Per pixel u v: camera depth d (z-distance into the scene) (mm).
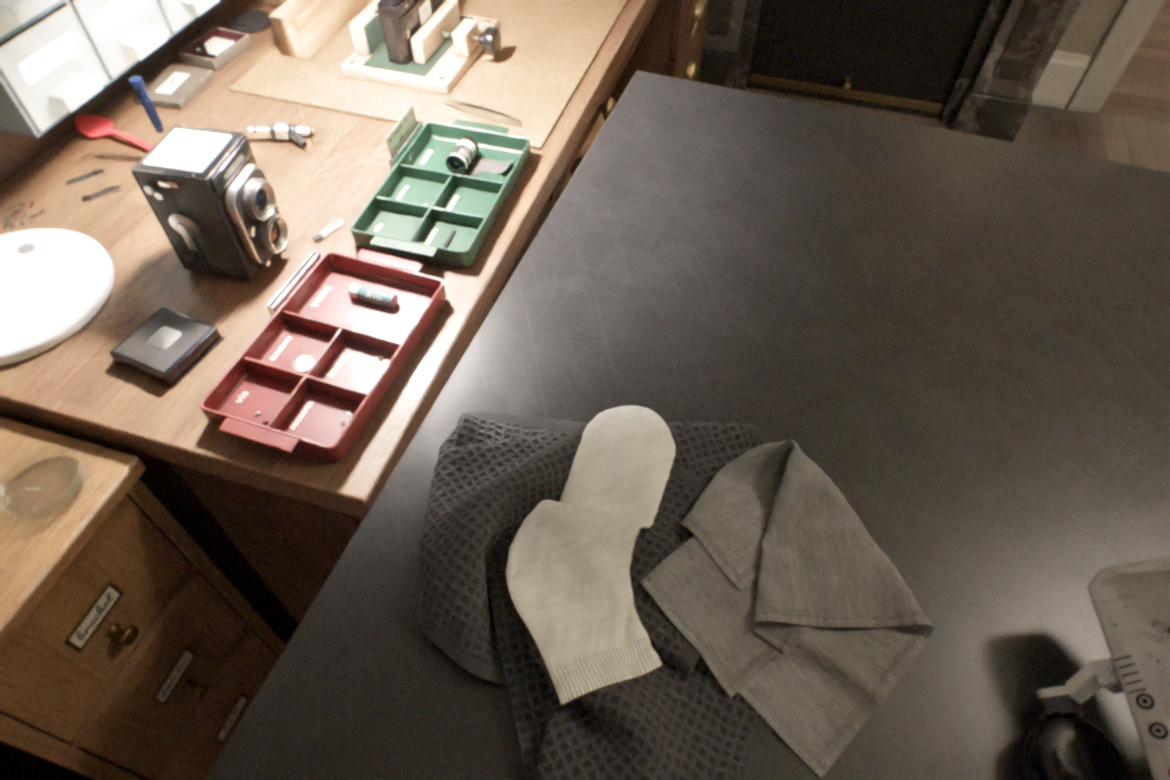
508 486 505
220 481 727
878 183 784
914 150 822
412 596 499
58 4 748
